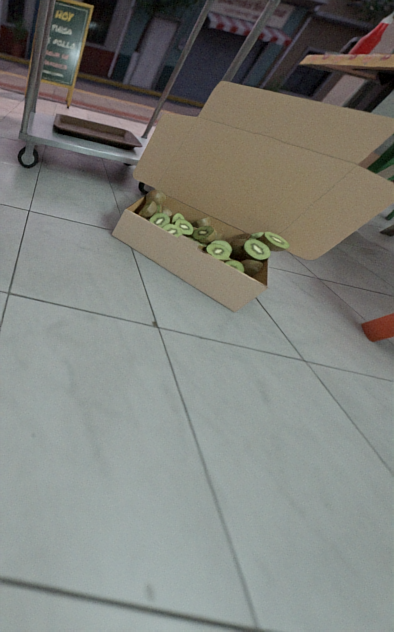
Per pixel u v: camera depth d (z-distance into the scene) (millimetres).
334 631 237
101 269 590
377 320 589
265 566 262
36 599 219
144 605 228
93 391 367
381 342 578
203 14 910
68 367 388
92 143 940
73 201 841
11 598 217
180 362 434
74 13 2004
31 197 806
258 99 579
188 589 240
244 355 472
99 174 1097
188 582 243
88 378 381
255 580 253
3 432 308
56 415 334
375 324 586
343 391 452
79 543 249
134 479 297
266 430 371
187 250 584
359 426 405
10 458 290
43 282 521
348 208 543
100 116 2332
